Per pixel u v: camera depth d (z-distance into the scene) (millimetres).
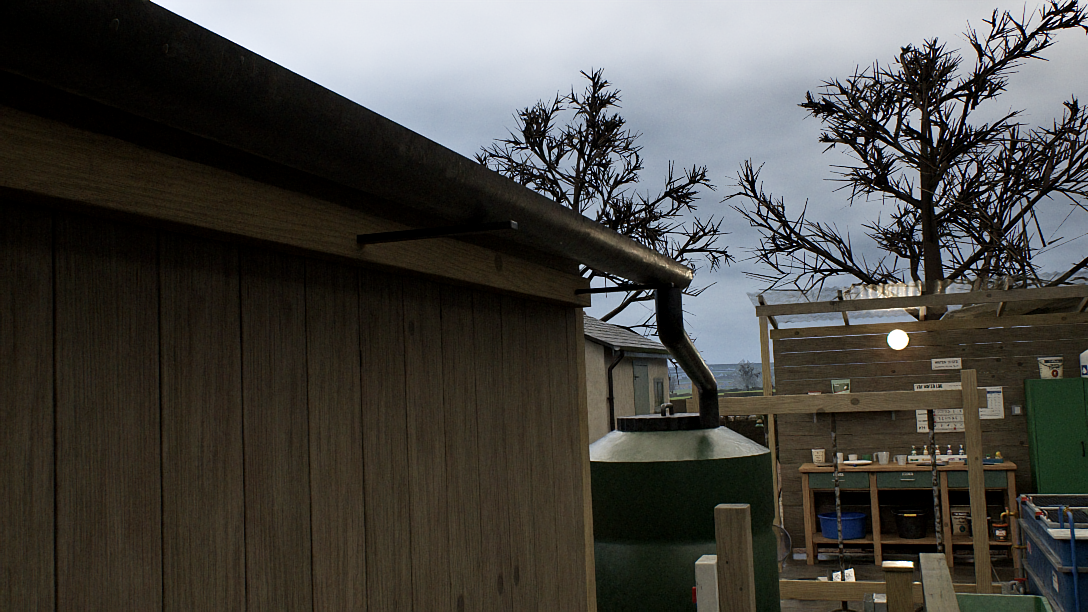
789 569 9484
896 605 4106
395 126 1069
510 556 2046
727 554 2948
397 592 1584
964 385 5401
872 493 9544
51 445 959
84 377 1002
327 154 990
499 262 1961
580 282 2467
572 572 2413
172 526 1109
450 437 1807
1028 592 8023
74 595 974
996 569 9105
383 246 1514
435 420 1753
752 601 2945
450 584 1771
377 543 1534
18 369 928
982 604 4088
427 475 1710
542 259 2392
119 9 692
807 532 9705
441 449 1768
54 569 959
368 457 1524
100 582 1006
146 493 1074
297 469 1344
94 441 1010
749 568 2932
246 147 915
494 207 1369
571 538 2423
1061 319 9693
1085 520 6638
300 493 1347
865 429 10155
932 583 2425
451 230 1394
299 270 1378
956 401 5473
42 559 941
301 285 1381
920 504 9963
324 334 1428
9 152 877
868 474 9556
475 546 1881
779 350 10454
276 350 1315
